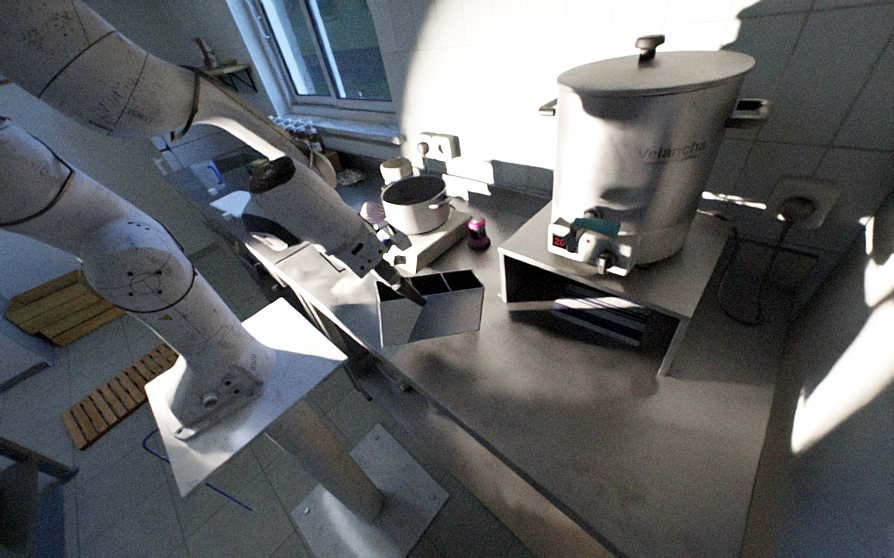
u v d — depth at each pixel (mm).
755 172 655
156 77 373
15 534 1222
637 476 493
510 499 1061
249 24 1808
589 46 728
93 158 2420
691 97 413
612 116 454
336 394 1723
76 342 2418
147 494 1476
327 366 704
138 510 1428
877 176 551
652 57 483
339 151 1733
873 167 549
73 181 431
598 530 452
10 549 1184
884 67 489
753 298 707
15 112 2109
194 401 617
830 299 602
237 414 647
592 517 464
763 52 561
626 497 475
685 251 610
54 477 1612
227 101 447
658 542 433
